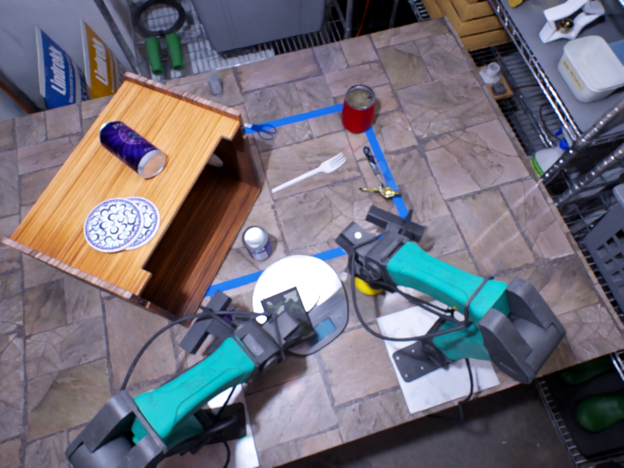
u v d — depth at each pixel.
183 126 0.815
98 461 0.514
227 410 0.898
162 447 0.498
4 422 0.909
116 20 1.812
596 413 1.476
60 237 0.729
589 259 1.635
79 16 1.751
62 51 1.809
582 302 1.004
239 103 1.219
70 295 1.009
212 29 1.499
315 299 0.967
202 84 1.244
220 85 1.200
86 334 0.975
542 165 1.335
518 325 0.592
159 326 0.982
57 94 1.676
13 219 1.083
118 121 0.760
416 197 1.106
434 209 1.093
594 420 1.469
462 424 1.670
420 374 0.925
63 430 0.901
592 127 1.016
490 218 1.084
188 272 1.003
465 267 1.035
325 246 1.055
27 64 1.887
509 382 0.937
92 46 1.733
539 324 0.572
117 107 0.831
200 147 0.797
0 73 1.897
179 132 0.810
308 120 1.197
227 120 0.820
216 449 0.880
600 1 1.156
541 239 1.063
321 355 0.957
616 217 1.080
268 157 1.152
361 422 0.907
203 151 0.794
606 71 1.084
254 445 0.883
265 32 1.583
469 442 1.647
